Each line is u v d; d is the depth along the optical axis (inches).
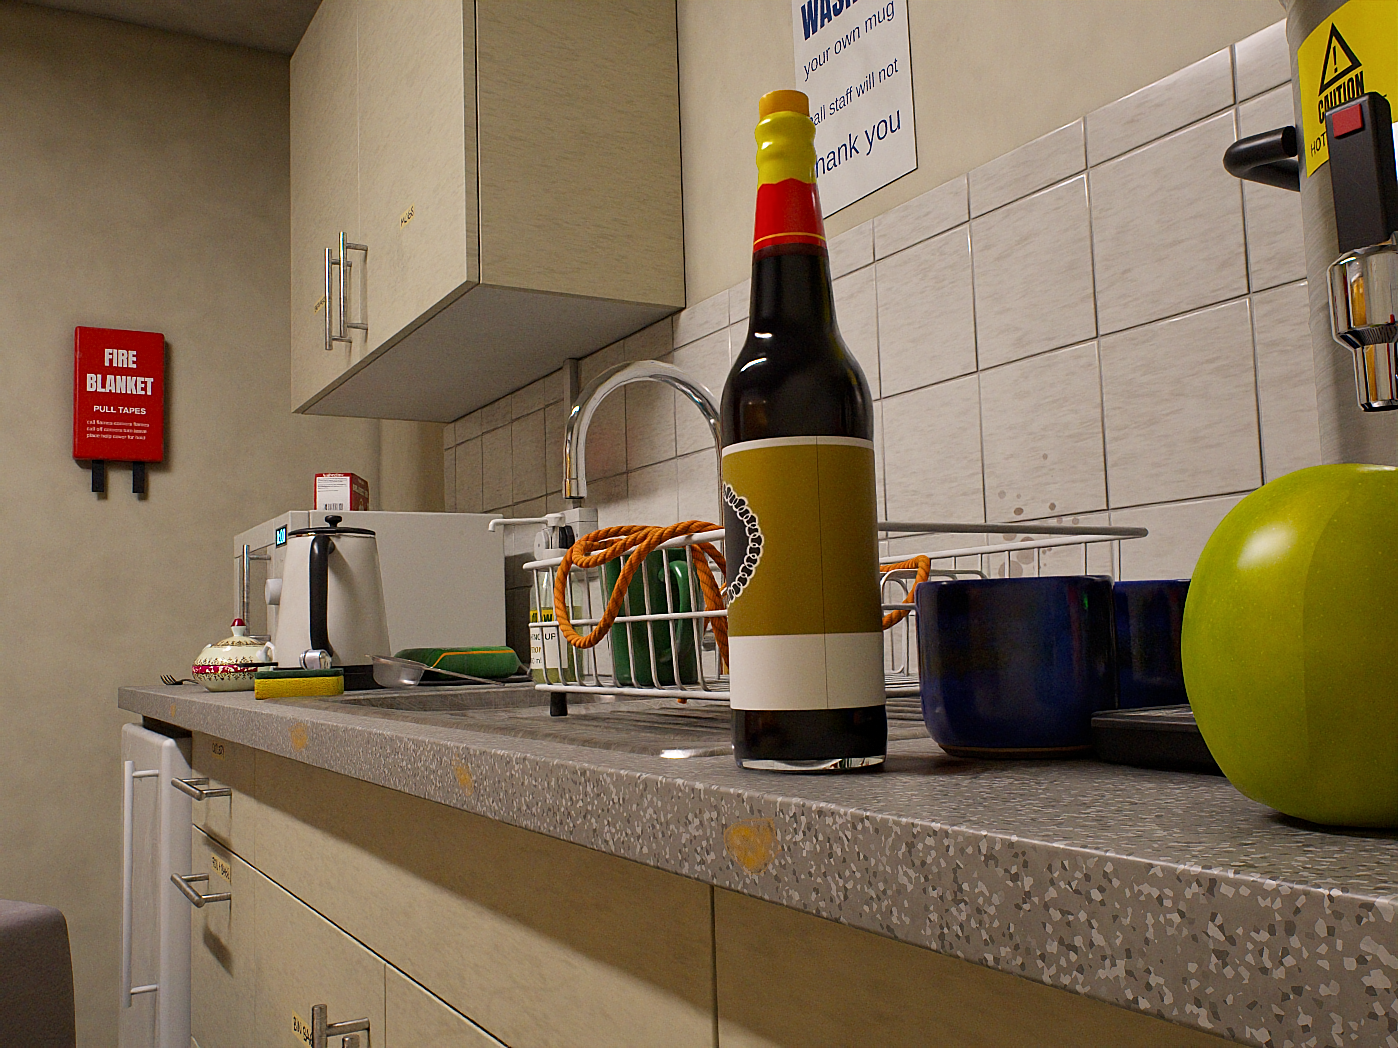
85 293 109.33
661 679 36.03
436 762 29.44
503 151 64.84
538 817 24.20
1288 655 12.49
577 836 22.65
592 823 22.13
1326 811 12.69
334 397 91.18
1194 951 11.32
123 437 108.26
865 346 55.13
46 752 104.49
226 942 60.48
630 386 74.65
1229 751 13.37
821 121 58.62
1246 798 15.45
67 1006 48.06
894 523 28.27
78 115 110.42
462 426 99.85
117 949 105.73
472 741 28.54
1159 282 41.55
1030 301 46.59
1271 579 12.75
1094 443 43.81
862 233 55.46
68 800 104.96
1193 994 11.32
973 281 49.37
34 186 108.12
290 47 118.76
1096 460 43.72
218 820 62.97
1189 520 40.35
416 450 110.85
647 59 69.77
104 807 106.26
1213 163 39.84
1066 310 45.05
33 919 47.48
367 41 79.91
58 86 109.83
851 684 19.69
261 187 117.79
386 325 75.09
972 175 49.42
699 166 68.57
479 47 64.72
